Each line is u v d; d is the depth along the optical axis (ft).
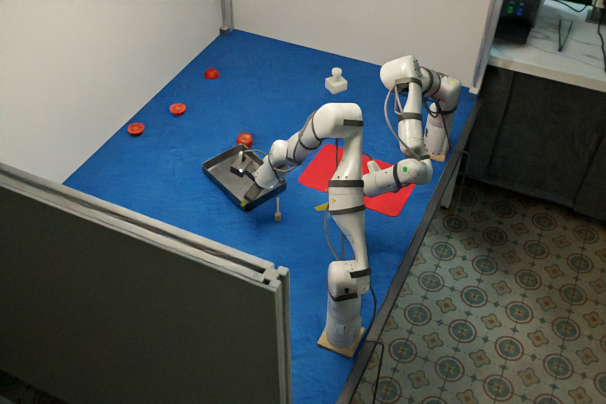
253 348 3.425
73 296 4.040
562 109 9.131
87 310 4.094
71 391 5.482
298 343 6.161
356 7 9.035
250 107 8.802
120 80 8.174
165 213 7.389
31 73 6.740
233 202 7.509
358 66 9.496
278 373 3.495
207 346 3.663
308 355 6.068
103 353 4.499
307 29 9.656
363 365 6.001
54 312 4.380
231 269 3.037
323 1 9.206
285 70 9.431
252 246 7.029
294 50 9.812
